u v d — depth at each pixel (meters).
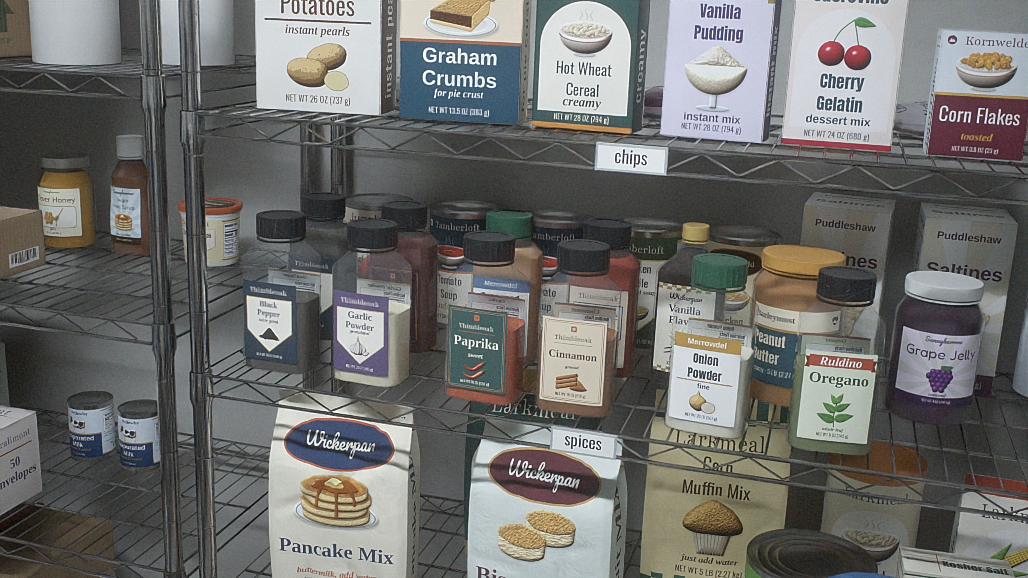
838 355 1.250
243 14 1.845
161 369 1.485
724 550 1.587
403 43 1.362
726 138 1.293
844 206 1.501
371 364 1.430
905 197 1.612
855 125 1.252
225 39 1.581
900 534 1.504
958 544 1.499
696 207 1.703
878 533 1.500
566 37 1.315
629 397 1.807
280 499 1.528
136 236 1.802
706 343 1.293
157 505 2.136
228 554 2.115
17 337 2.139
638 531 1.825
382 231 1.397
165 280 1.457
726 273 1.271
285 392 1.533
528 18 1.367
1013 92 1.199
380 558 1.522
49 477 2.198
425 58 1.361
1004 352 1.623
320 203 1.570
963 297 1.339
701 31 1.276
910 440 1.692
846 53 1.236
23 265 1.691
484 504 1.461
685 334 1.300
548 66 1.331
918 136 1.382
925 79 1.567
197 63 1.373
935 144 1.231
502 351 1.370
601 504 1.404
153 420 1.864
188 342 2.028
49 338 2.117
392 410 1.512
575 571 1.430
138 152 1.786
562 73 1.326
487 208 1.712
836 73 1.245
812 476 1.750
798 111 1.267
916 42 1.560
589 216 1.677
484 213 1.657
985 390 1.485
